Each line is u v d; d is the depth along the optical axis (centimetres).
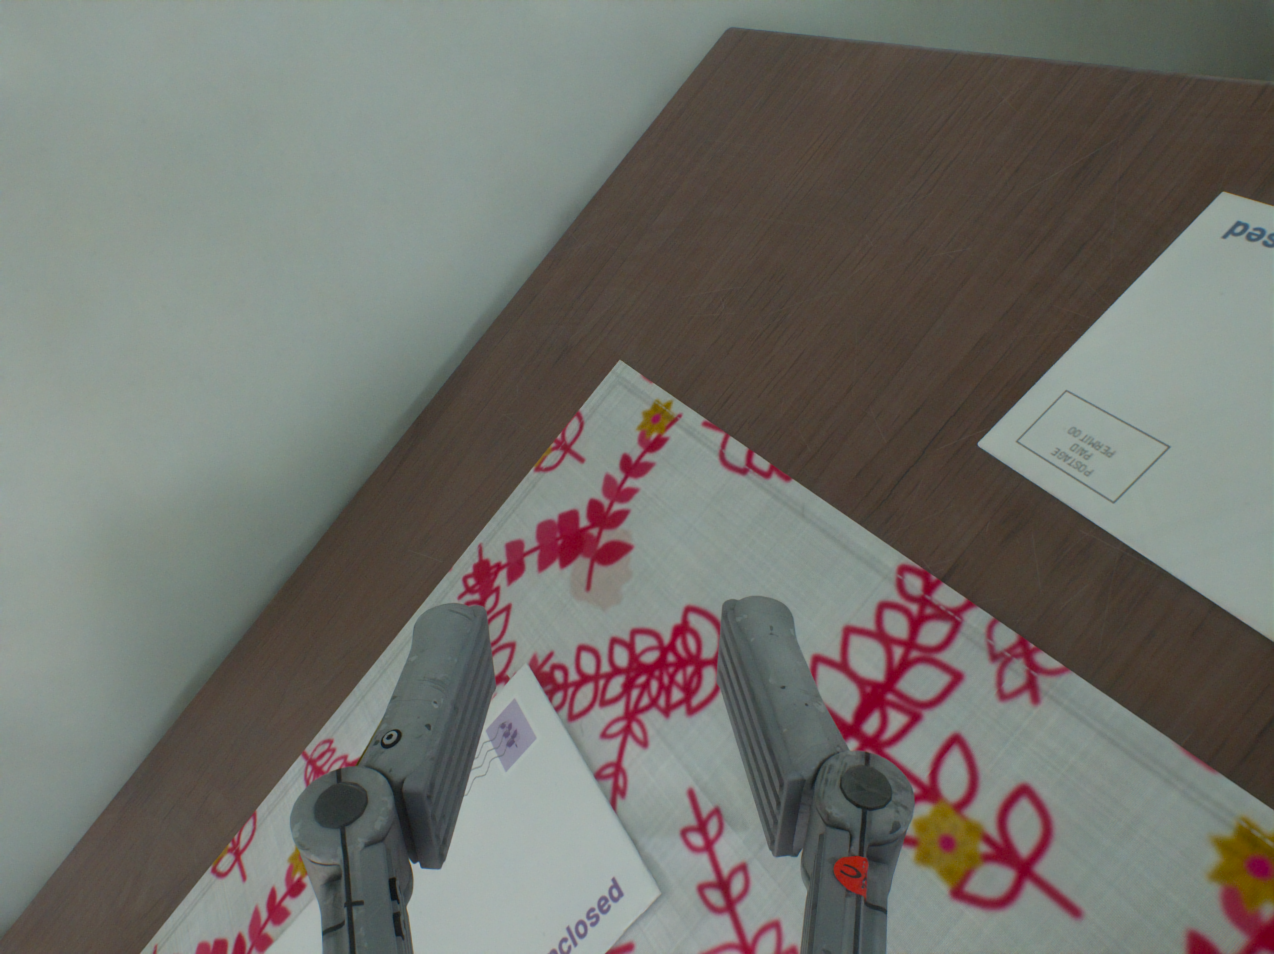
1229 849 18.4
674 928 24.8
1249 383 22.5
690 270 38.6
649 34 46.3
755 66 43.0
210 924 37.0
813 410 30.8
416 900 30.6
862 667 25.1
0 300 35.8
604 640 31.4
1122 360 24.7
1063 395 25.3
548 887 27.6
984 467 25.9
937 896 21.3
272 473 45.8
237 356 42.1
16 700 43.7
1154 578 21.8
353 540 44.6
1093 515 23.2
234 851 38.4
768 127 40.1
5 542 40.1
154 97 35.5
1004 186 30.4
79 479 40.6
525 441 39.9
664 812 26.7
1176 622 21.1
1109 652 21.7
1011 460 25.3
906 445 27.9
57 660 44.0
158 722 48.8
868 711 24.4
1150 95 28.6
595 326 40.8
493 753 31.7
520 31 42.5
